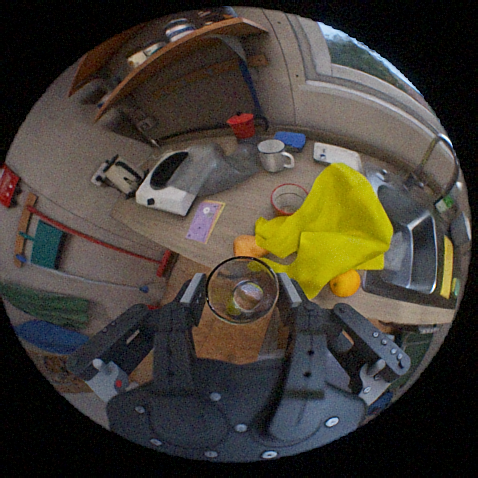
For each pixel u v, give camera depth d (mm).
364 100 163
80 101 204
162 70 253
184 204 423
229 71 263
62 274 430
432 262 139
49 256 350
